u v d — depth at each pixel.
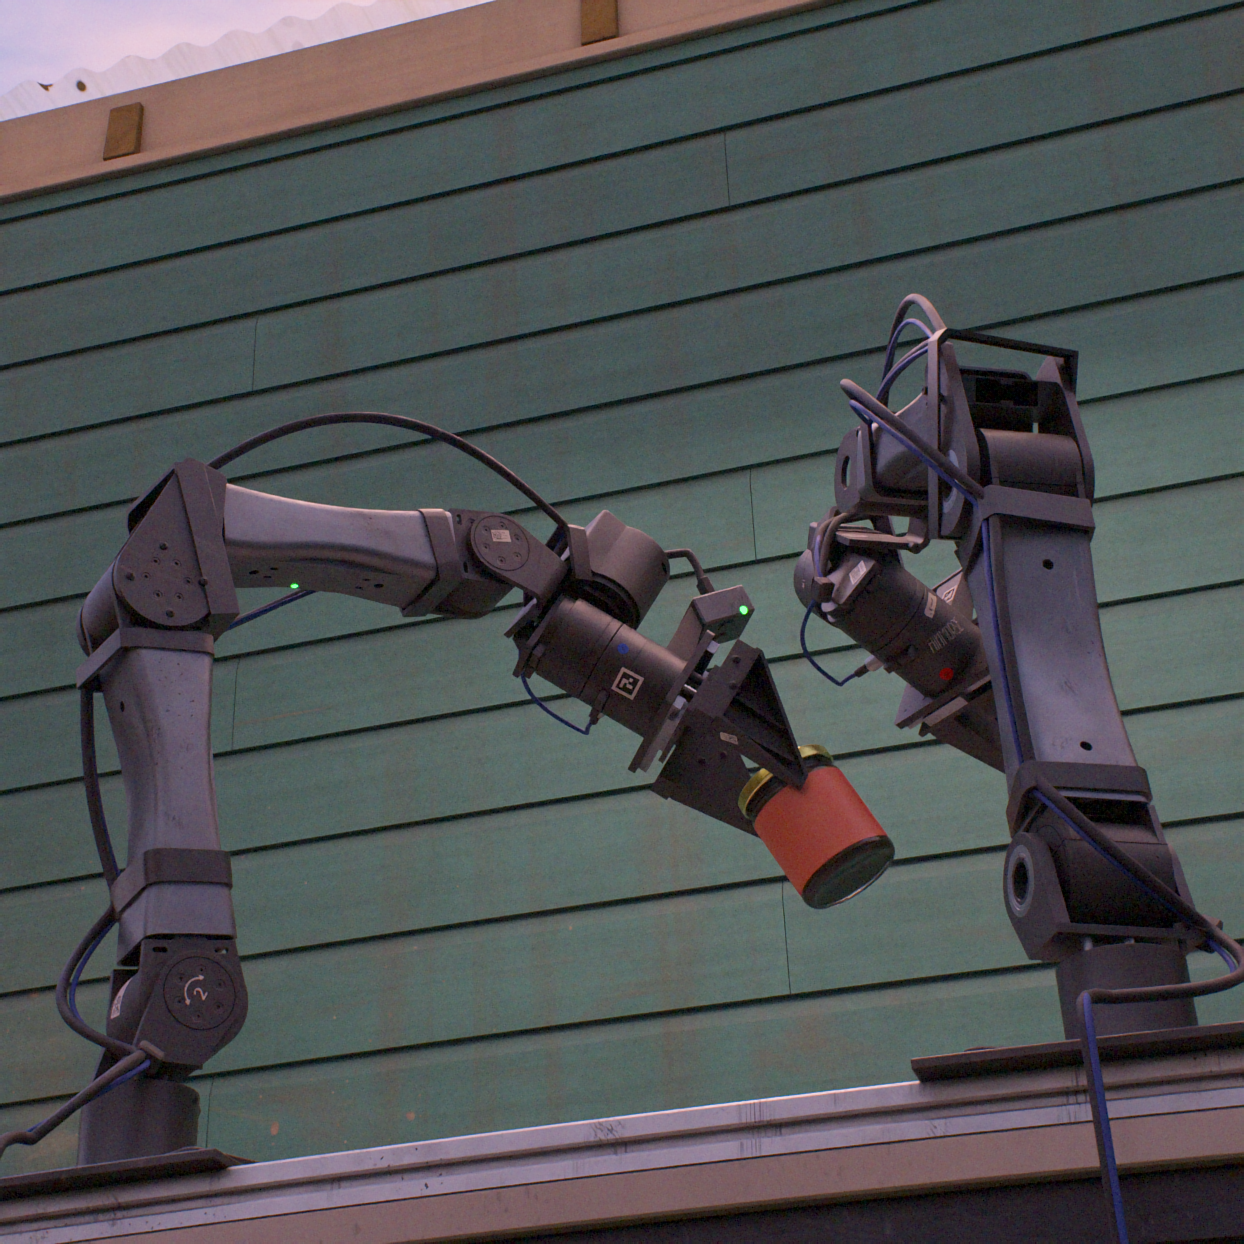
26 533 2.742
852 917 2.185
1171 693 2.198
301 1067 2.294
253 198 2.898
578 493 2.524
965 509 1.316
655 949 2.231
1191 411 2.339
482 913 2.308
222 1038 1.299
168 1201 1.172
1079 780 1.197
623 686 1.562
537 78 2.848
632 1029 2.202
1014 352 2.438
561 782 2.353
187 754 1.368
